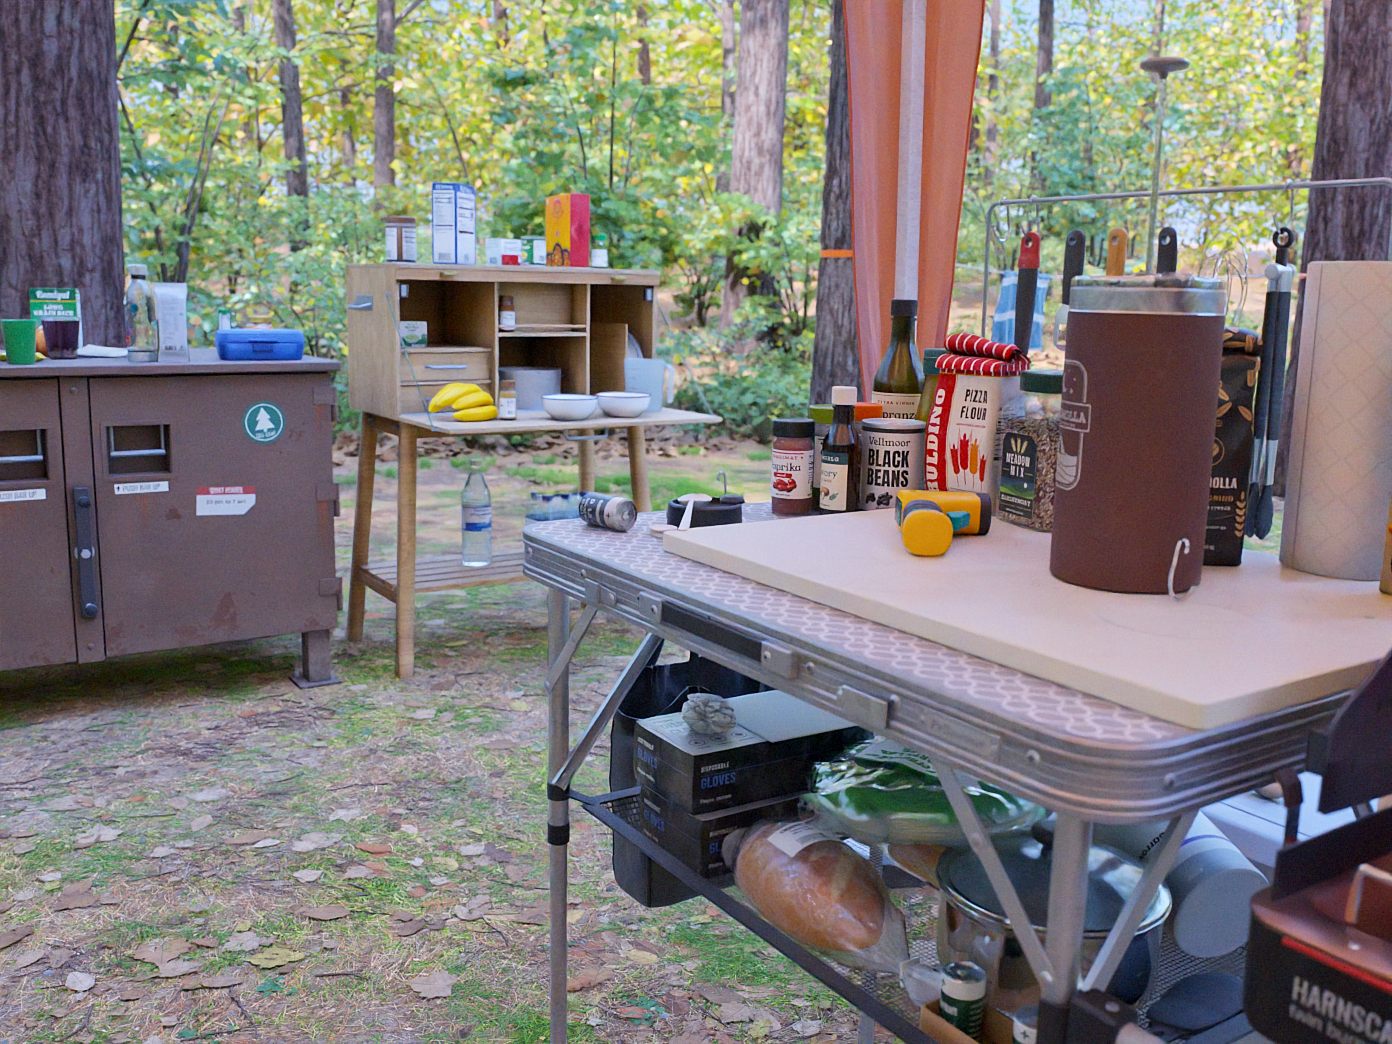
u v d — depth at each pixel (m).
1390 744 0.748
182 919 2.103
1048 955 0.788
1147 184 20.690
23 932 2.043
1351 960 0.641
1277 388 1.186
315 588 3.288
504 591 4.435
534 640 3.827
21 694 3.219
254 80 30.902
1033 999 1.032
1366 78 6.486
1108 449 1.004
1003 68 40.458
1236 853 1.134
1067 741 0.734
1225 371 1.104
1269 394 1.187
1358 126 6.519
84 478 2.942
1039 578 1.067
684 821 1.289
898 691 0.851
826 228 5.101
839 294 5.067
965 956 1.071
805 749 1.335
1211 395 1.001
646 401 3.421
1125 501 1.003
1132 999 1.041
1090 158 20.391
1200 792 0.750
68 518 2.937
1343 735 0.715
